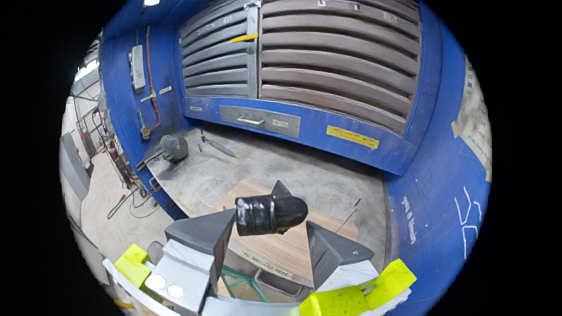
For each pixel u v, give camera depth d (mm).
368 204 459
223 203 463
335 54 317
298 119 490
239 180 566
